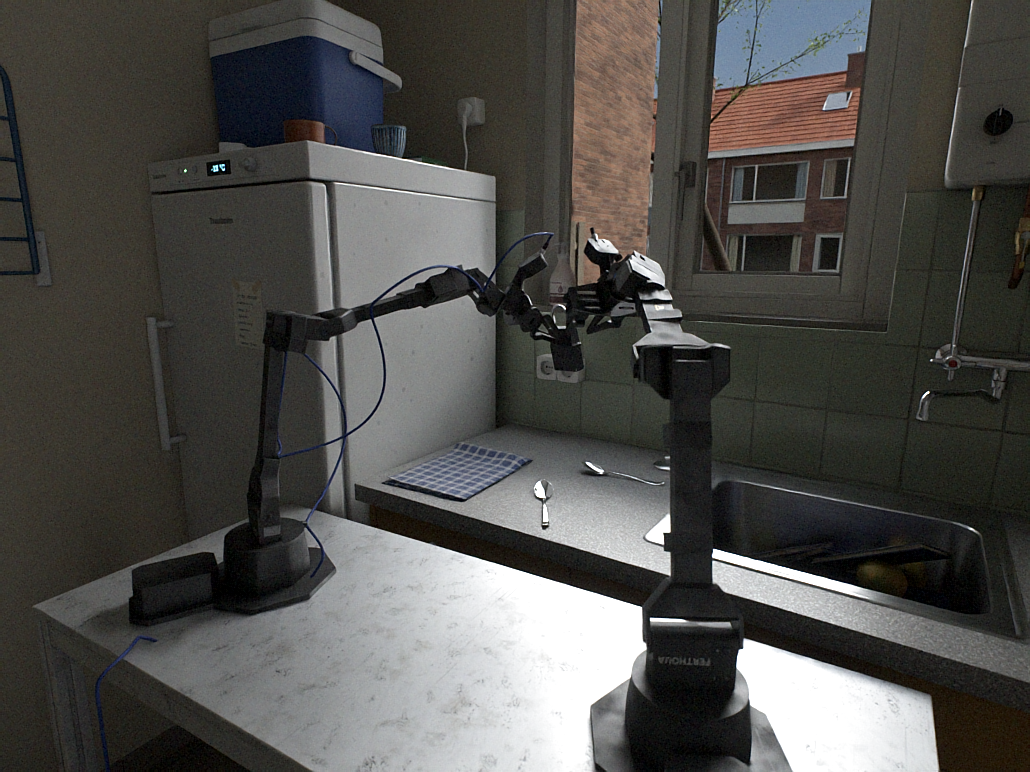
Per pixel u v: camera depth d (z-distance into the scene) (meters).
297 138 1.267
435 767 0.656
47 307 1.402
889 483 1.335
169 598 0.924
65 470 1.471
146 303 1.576
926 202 1.217
